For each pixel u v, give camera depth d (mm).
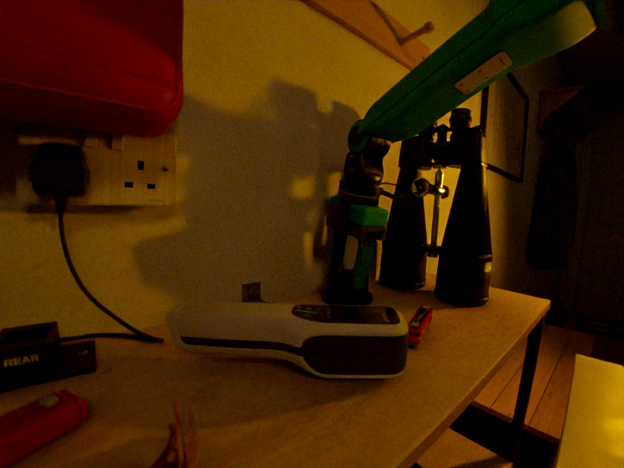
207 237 374
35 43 145
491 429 812
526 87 1375
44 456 128
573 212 1825
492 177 1123
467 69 292
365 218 396
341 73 510
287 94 436
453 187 881
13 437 118
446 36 763
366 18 514
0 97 148
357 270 425
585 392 336
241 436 174
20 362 175
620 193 2715
